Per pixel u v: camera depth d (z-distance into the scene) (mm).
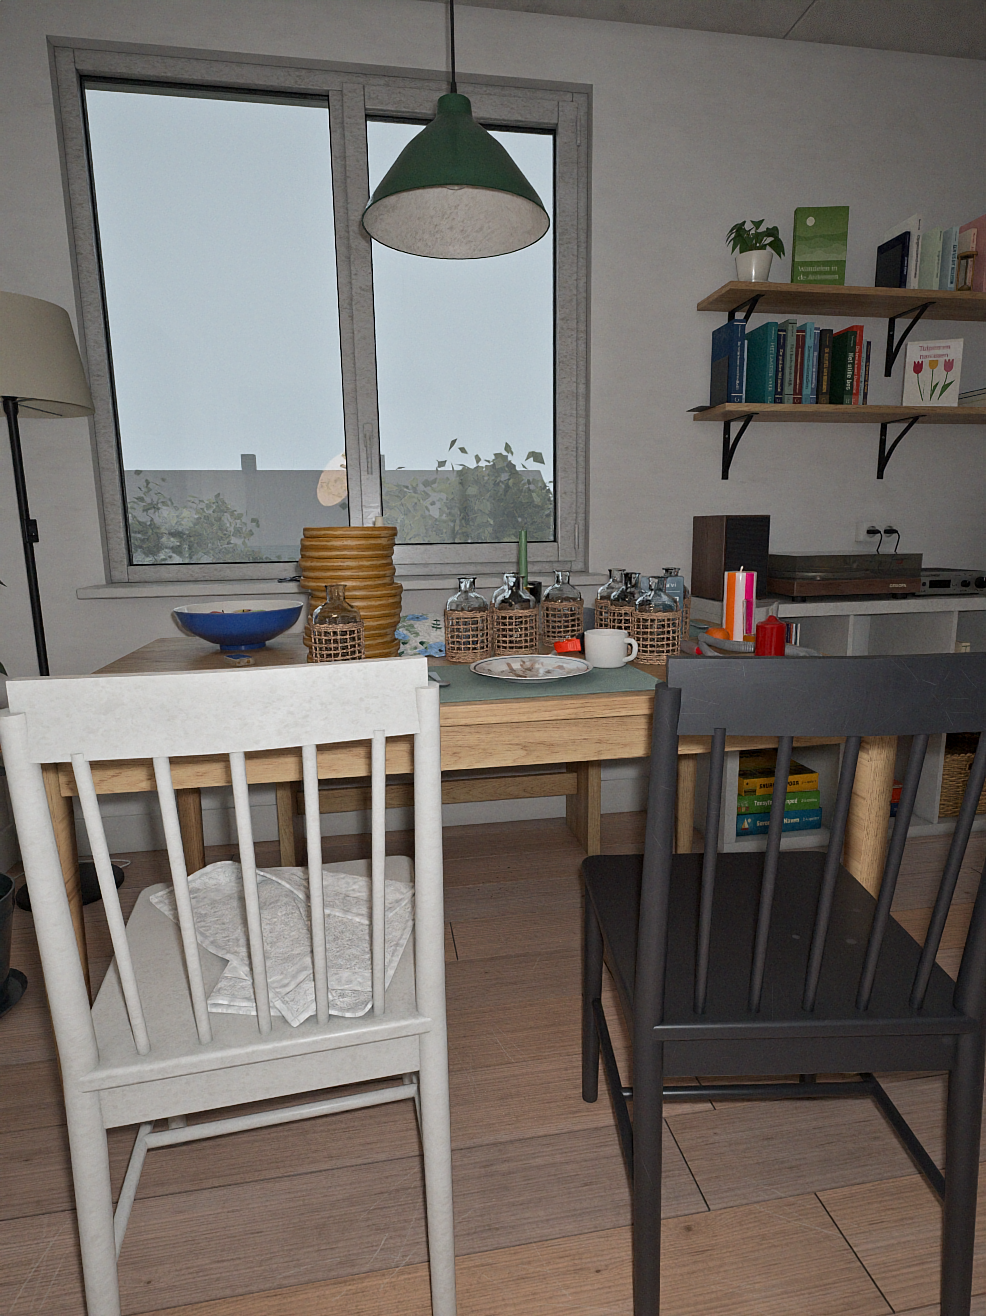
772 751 2557
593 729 1153
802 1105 1290
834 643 2280
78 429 2119
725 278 2362
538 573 2439
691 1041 838
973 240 2314
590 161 2250
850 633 2211
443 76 2148
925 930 1835
